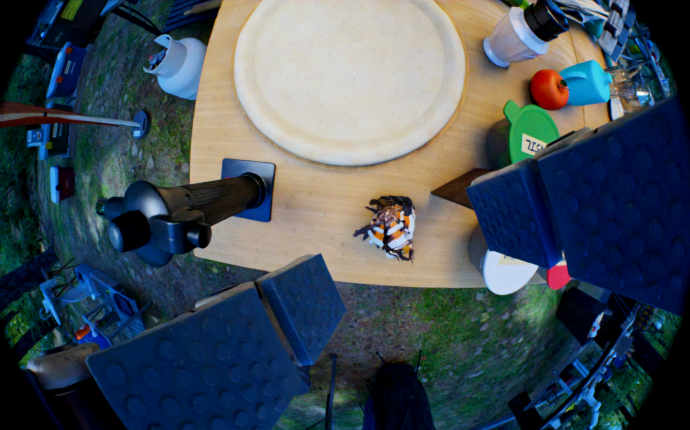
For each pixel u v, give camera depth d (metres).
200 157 0.246
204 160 0.246
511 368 1.438
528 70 0.202
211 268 1.239
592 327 0.795
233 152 0.244
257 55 0.203
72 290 1.022
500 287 0.212
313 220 0.258
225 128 0.237
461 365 1.386
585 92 0.142
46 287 0.606
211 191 0.147
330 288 0.072
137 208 0.086
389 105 0.216
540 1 0.079
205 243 0.101
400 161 0.238
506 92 0.214
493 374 1.443
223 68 0.220
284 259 0.271
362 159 0.217
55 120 0.323
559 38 0.174
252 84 0.206
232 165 0.242
